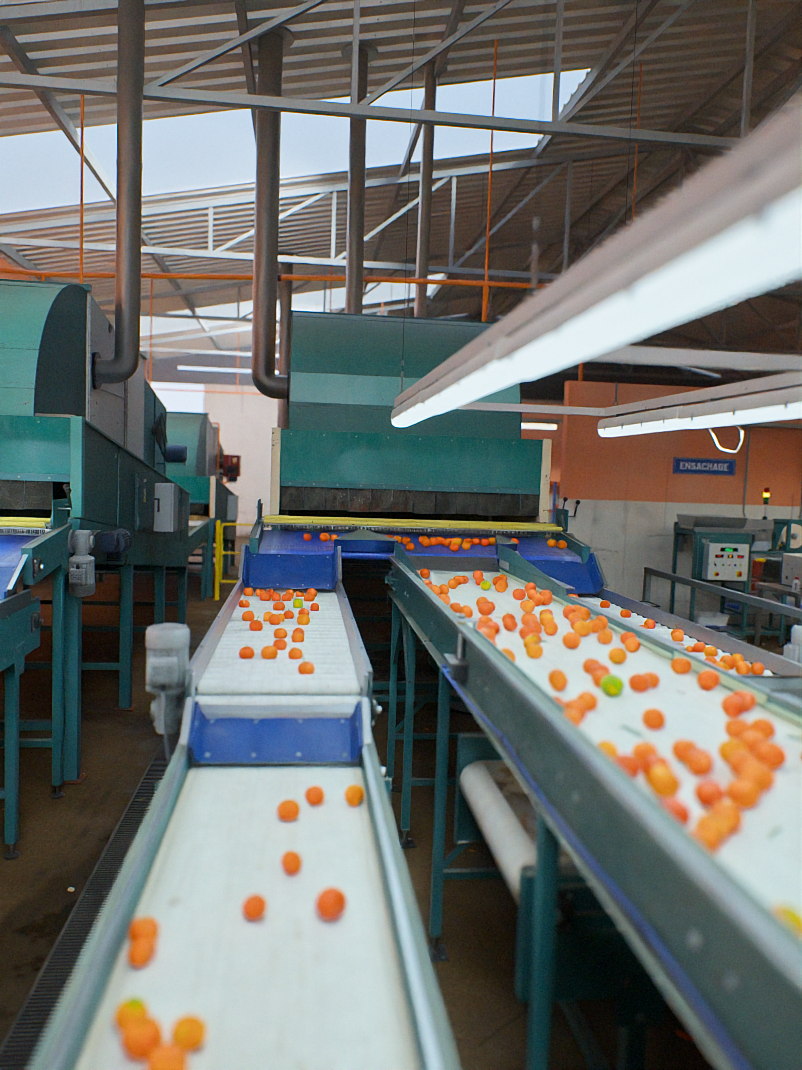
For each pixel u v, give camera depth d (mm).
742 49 8431
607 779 1370
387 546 4953
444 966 3044
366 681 2614
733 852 1278
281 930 1605
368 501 9726
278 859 1897
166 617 9877
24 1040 2580
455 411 5715
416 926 1527
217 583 11325
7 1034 2601
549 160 10410
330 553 4926
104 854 3825
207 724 2540
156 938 1533
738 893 994
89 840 3961
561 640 2921
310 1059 1256
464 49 7465
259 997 1399
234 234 11907
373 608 11074
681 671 2447
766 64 8847
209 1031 1310
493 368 1966
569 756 1680
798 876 1207
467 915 3404
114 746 5294
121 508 5585
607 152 10489
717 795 1425
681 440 9895
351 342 5842
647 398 9805
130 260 5611
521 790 2474
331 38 6948
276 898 1724
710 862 1073
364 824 2103
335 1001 1395
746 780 1459
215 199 9970
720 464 9971
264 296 6722
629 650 2737
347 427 5623
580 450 9757
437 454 5658
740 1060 984
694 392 3430
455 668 2687
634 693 2222
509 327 1916
